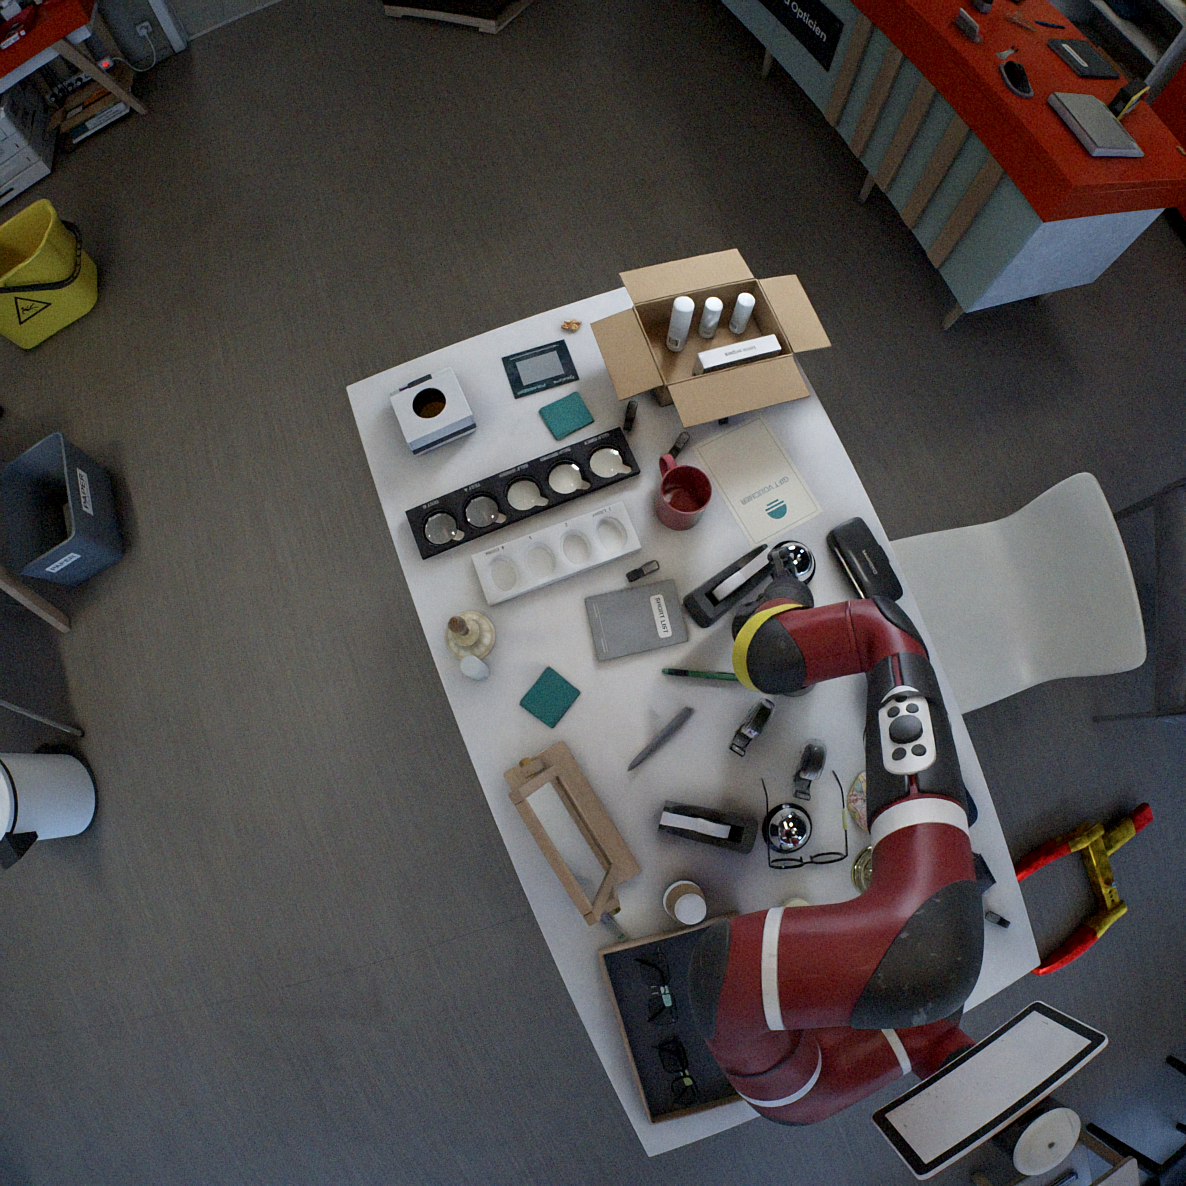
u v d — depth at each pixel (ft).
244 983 5.687
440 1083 5.562
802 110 7.634
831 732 3.793
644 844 3.674
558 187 7.282
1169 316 7.248
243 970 5.713
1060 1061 1.846
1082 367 7.009
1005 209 4.969
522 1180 5.364
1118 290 7.274
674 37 7.889
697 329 4.217
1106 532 4.010
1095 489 3.998
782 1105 2.142
